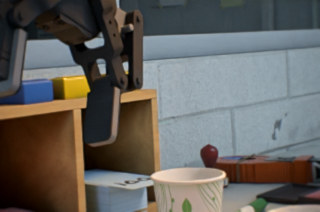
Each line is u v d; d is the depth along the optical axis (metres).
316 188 1.132
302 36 1.771
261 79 1.562
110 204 0.914
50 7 0.430
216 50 1.501
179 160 1.350
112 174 0.991
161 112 1.310
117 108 0.479
